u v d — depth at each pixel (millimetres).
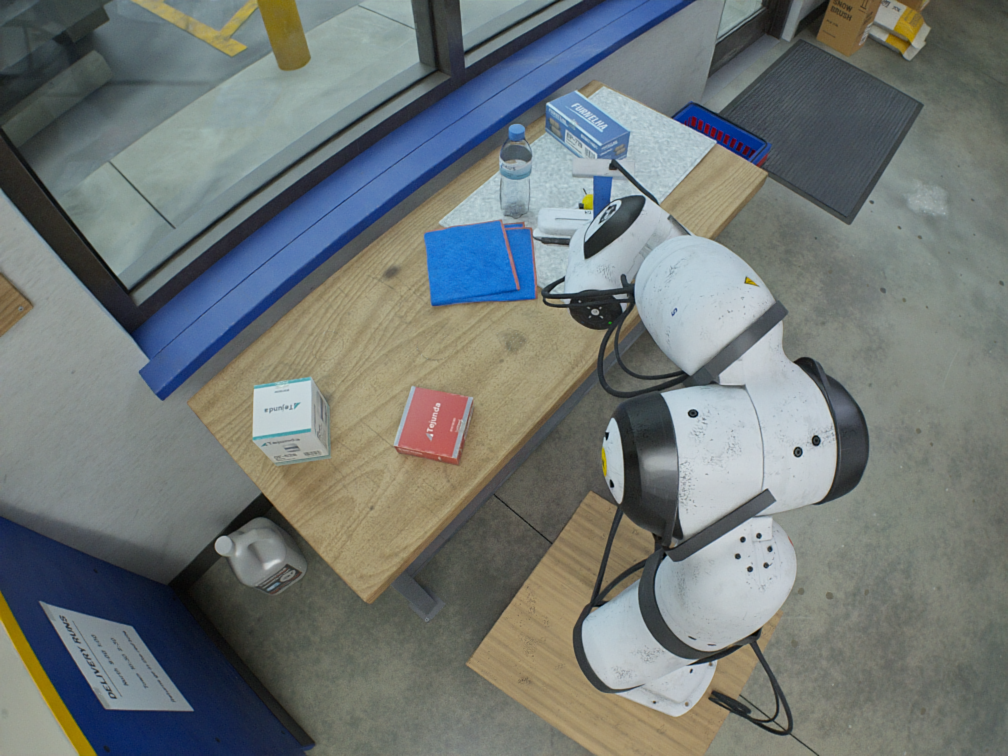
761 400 446
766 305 457
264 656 1466
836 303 1972
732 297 454
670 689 894
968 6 3135
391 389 1044
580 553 1080
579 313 792
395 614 1525
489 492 1547
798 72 2606
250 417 1021
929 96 2586
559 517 1646
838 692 1398
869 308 1963
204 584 1552
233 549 1328
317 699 1418
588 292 698
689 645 553
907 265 2057
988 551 1551
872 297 1986
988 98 2620
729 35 2443
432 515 941
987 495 1633
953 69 2730
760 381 459
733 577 447
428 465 979
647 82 1875
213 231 1102
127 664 903
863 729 1347
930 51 2802
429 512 943
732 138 1924
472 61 1339
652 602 564
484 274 1145
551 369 1059
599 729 935
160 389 989
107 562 1196
